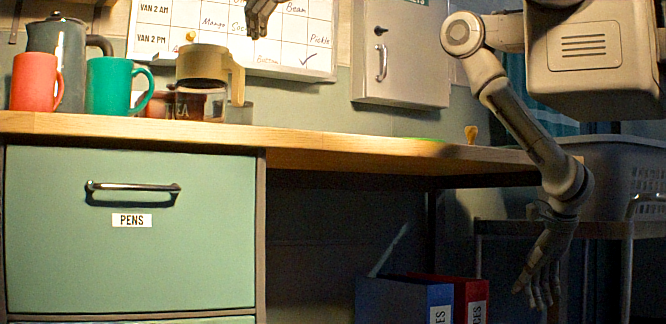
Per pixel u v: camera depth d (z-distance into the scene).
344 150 1.074
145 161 0.905
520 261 2.080
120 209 0.880
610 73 0.758
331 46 1.664
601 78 0.764
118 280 0.874
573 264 2.249
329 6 1.663
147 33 1.376
